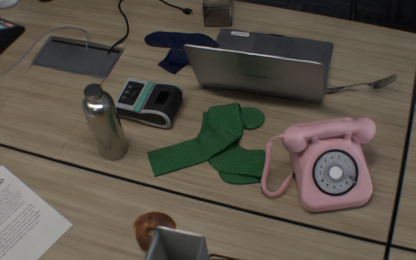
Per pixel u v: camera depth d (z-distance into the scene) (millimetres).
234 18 1669
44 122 1483
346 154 1236
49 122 1481
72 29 1703
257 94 1481
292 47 1559
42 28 1720
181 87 1517
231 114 1415
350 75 1497
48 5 1789
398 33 1583
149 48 1620
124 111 1429
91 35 1677
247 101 1469
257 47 1569
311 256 1192
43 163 1400
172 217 1279
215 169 1349
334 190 1234
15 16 1772
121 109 1426
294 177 1293
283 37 1586
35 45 1674
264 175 1282
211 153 1359
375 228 1218
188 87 1515
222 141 1367
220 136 1371
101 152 1374
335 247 1200
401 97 1437
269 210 1270
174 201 1304
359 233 1214
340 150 1237
